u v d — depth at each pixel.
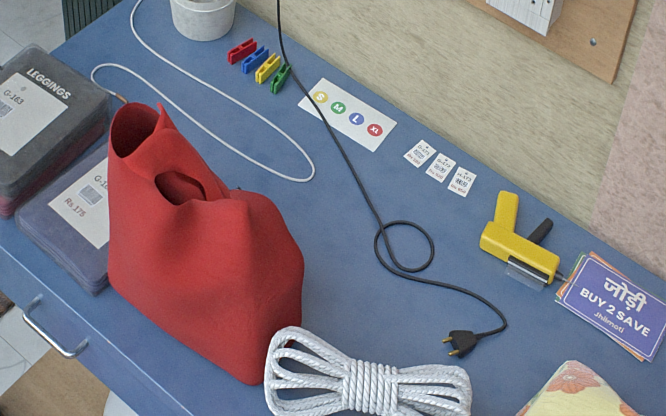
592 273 1.491
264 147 1.603
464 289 1.451
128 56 1.709
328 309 1.414
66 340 1.485
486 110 1.613
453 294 1.450
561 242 1.530
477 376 1.366
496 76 1.571
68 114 1.524
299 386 1.254
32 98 1.534
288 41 1.770
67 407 1.910
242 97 1.671
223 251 1.210
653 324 1.442
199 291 1.225
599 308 1.451
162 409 1.387
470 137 1.658
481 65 1.580
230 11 1.743
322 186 1.561
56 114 1.520
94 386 1.942
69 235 1.420
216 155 1.583
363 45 1.720
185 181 1.372
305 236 1.494
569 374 1.263
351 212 1.532
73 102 1.540
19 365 2.260
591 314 1.443
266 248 1.235
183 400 1.304
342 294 1.433
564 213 1.604
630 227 1.536
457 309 1.434
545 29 1.400
